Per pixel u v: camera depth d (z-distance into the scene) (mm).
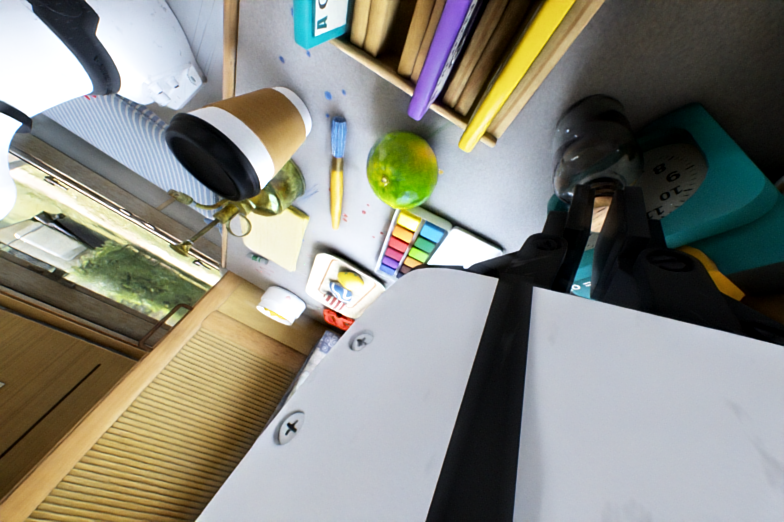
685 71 131
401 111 200
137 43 330
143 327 1138
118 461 566
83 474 533
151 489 582
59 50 278
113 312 1096
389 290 62
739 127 141
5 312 848
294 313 708
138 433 595
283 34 186
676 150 133
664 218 109
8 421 795
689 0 114
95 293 1087
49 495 502
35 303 948
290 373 820
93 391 912
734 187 93
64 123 1052
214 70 395
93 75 308
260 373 771
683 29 121
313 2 112
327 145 253
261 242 481
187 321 697
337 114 222
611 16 126
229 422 696
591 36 133
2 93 254
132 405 602
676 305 52
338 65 189
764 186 88
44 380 856
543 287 62
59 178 1119
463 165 218
